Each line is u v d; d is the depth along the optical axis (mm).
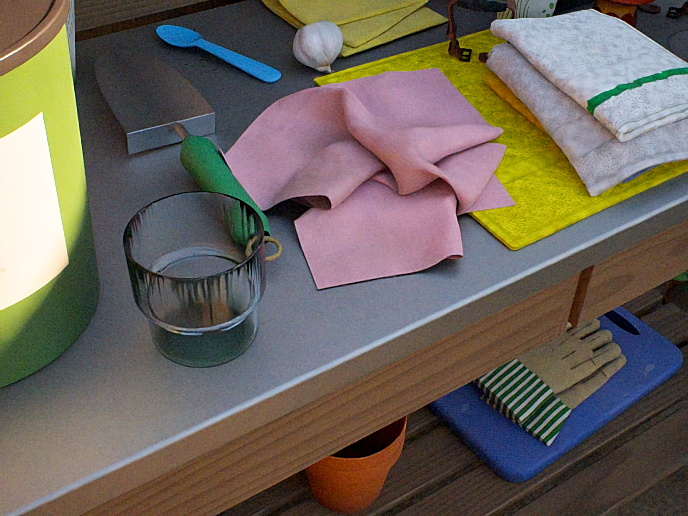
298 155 744
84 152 742
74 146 516
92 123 777
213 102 809
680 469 1573
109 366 562
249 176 719
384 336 589
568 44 771
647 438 1290
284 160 735
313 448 662
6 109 438
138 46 887
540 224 678
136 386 550
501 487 1219
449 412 1282
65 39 485
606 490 1220
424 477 1228
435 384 711
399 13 936
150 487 575
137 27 918
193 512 620
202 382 554
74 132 514
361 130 714
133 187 707
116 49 881
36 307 526
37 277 514
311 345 580
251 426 556
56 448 513
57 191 502
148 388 549
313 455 667
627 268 780
